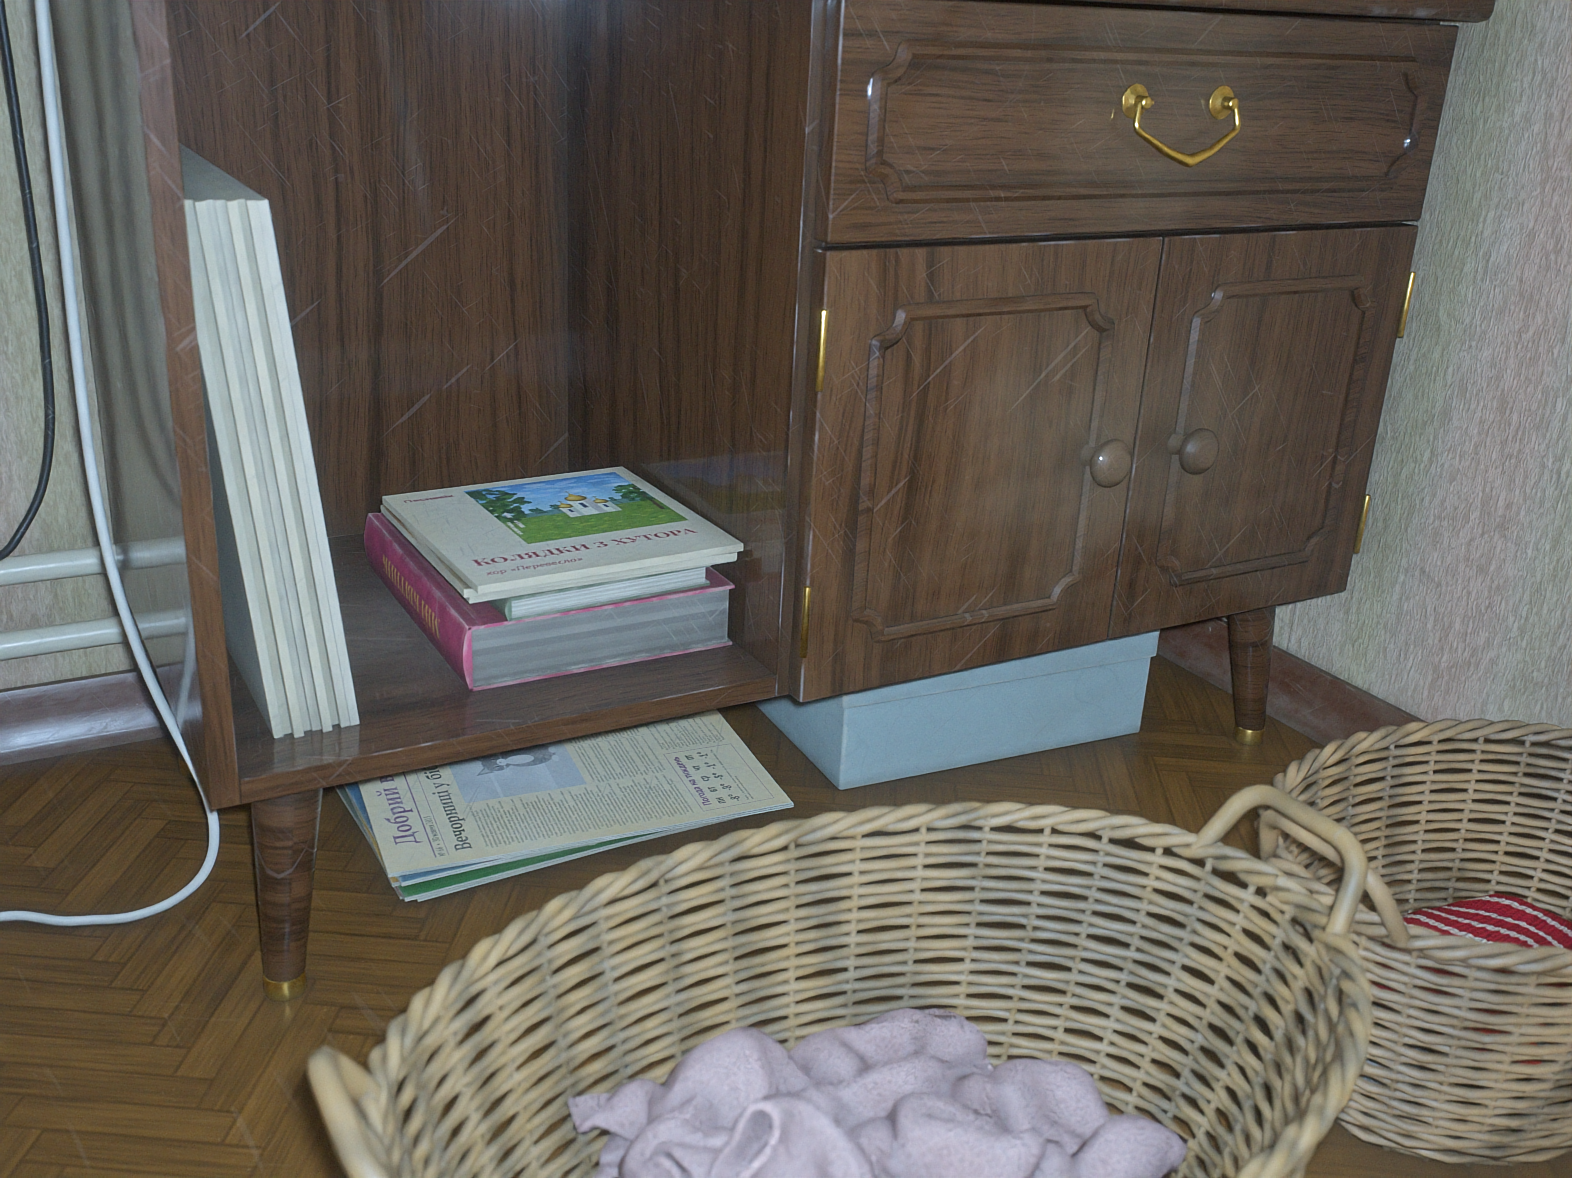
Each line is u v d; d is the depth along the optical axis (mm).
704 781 1167
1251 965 1020
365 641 1037
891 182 902
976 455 1013
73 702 1206
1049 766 1269
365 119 1124
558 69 1181
